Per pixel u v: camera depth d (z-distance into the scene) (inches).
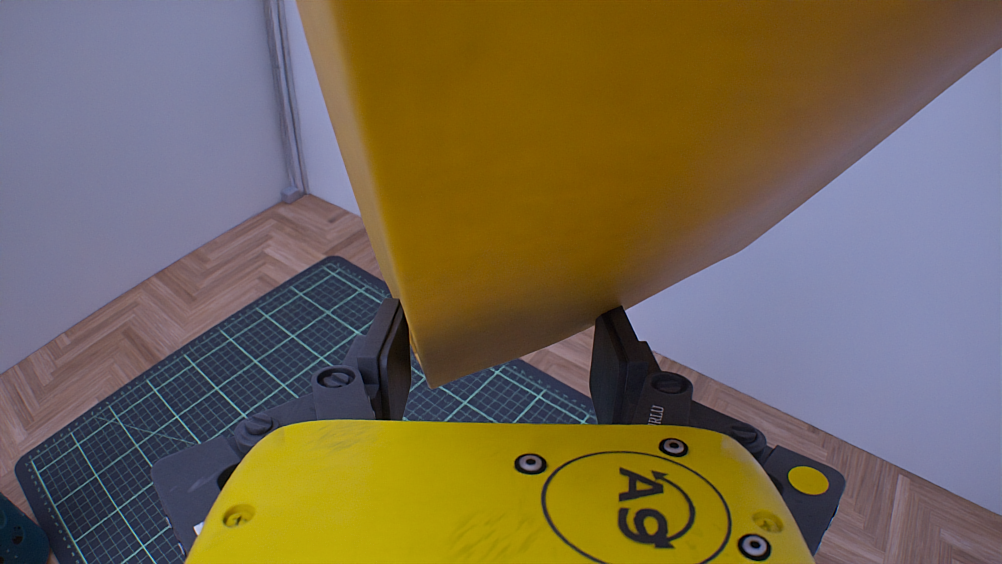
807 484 4.24
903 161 13.65
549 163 2.17
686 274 7.77
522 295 4.17
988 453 15.69
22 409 18.99
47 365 21.00
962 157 12.42
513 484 3.41
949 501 17.03
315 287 25.74
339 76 2.82
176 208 26.02
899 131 13.31
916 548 15.70
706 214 3.12
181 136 24.64
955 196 13.05
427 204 2.29
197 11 22.36
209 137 26.04
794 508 4.00
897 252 15.06
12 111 17.25
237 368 21.64
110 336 22.71
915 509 16.92
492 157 2.05
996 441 15.32
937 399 16.23
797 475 4.35
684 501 3.28
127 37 20.09
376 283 26.11
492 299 4.09
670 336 22.43
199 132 25.42
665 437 4.02
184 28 22.23
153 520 16.10
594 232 3.04
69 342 22.21
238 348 22.50
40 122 18.38
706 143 2.12
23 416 18.73
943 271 14.29
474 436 3.99
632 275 4.42
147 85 21.96
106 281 23.95
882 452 18.68
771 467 4.50
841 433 19.53
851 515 17.02
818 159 2.69
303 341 23.01
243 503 3.20
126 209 23.57
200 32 23.02
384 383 5.58
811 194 6.55
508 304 4.35
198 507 3.88
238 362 21.90
